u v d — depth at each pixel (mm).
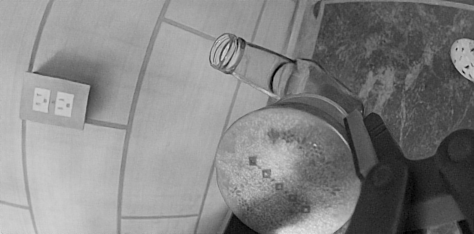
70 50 234
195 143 423
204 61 384
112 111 307
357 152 55
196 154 431
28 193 224
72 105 226
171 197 421
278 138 73
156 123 361
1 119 174
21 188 213
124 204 358
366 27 242
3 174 184
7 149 189
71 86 219
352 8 261
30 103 182
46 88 195
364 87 242
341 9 277
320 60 302
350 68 261
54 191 261
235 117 465
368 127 64
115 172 334
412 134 184
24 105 176
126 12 271
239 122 79
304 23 453
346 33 269
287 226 79
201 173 452
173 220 440
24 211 217
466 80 130
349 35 265
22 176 214
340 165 64
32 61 196
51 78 196
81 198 298
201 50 373
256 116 75
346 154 62
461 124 134
